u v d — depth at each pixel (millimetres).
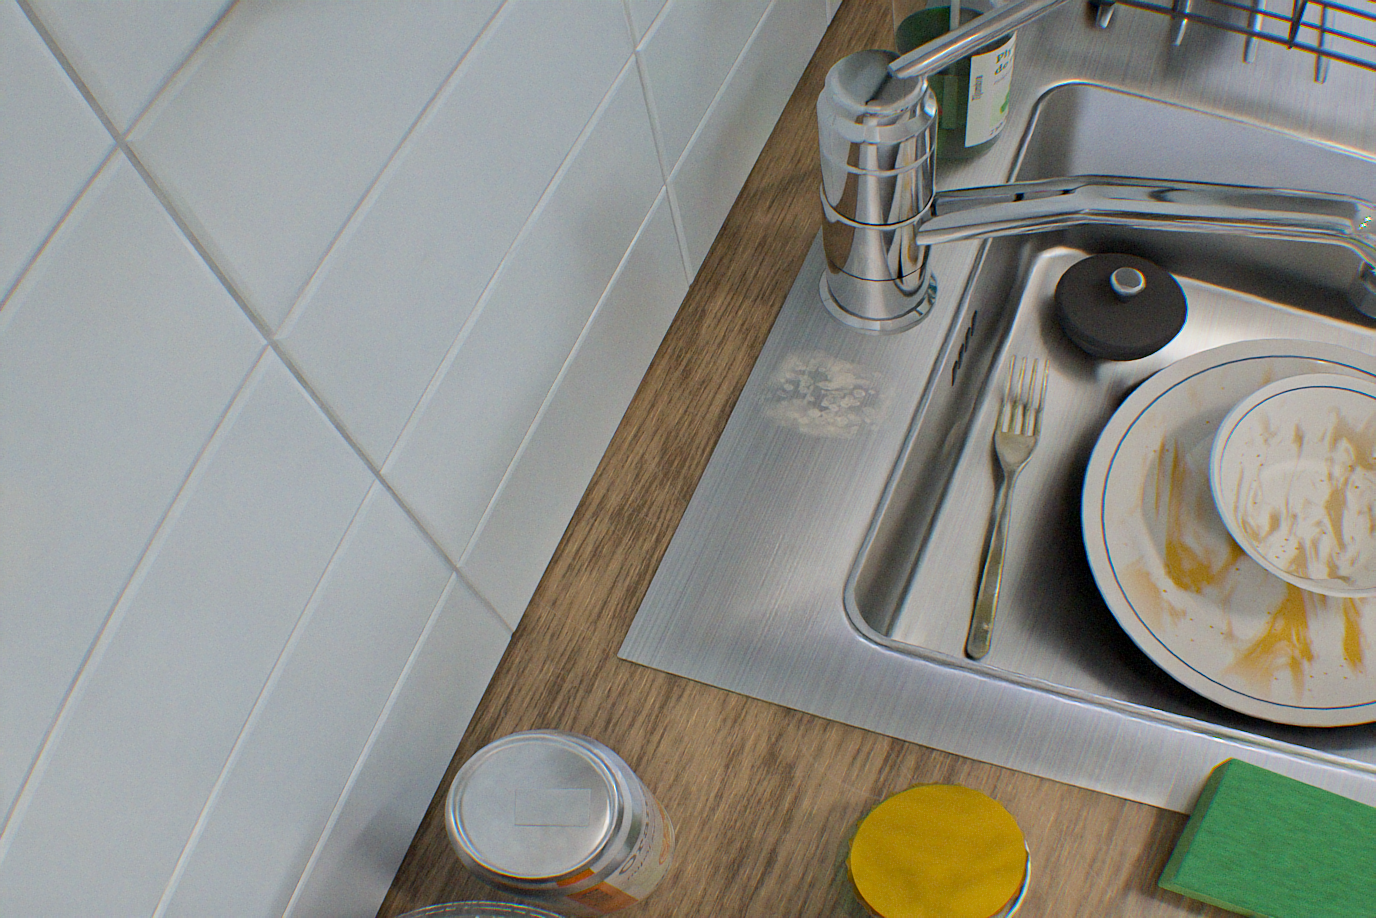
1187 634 711
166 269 289
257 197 312
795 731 563
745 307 657
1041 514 765
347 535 418
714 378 641
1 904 290
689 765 560
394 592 461
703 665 577
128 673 323
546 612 597
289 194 324
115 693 320
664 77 532
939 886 437
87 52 237
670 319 648
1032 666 726
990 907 432
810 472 613
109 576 305
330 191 341
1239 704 683
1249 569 731
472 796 450
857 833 448
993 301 733
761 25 623
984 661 730
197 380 315
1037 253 840
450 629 519
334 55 319
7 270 240
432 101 376
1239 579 729
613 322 577
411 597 476
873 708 562
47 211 245
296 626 406
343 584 423
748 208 684
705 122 598
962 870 438
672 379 643
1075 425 788
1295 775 529
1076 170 771
